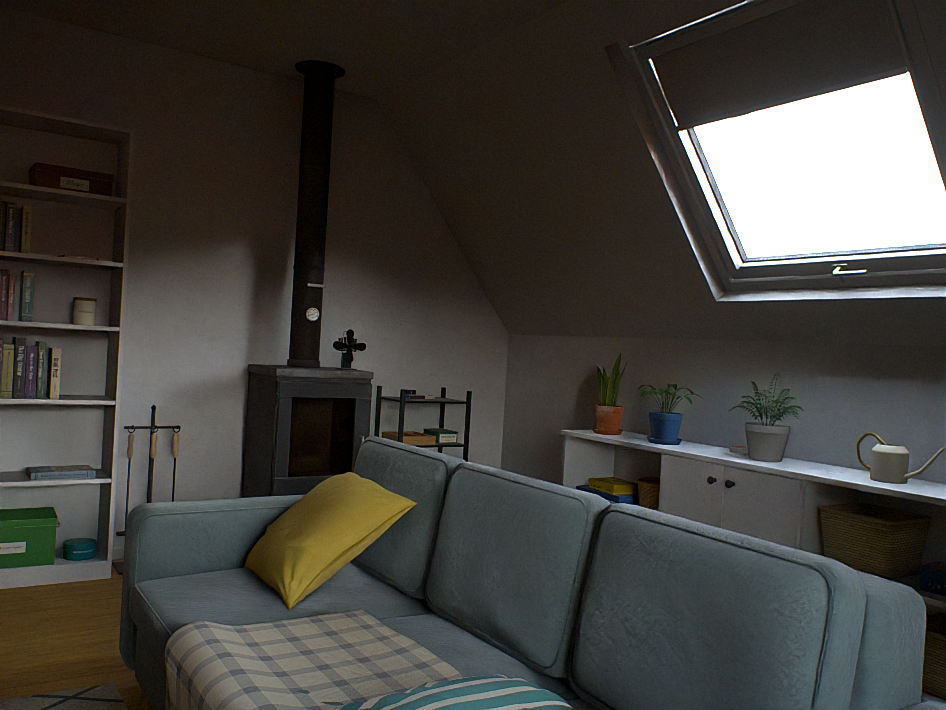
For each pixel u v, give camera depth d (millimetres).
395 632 1811
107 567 3518
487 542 1835
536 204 4023
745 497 3064
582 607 1556
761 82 2814
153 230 3859
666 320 3854
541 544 1691
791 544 2892
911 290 2854
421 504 2106
